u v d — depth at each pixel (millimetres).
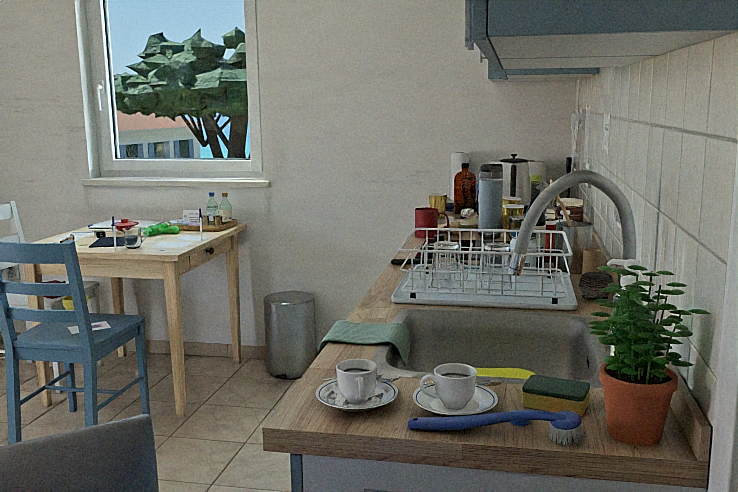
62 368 3827
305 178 3690
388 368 1295
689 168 1110
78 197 3959
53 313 2754
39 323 3253
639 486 979
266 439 1073
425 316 1643
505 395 1176
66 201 3978
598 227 2288
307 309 3590
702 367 1004
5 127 3963
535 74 2416
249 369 3781
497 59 1410
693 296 1067
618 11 870
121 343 3000
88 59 3882
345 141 3613
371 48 3500
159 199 3869
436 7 3405
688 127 1124
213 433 3056
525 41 997
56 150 3930
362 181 3636
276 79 3620
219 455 2865
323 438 1055
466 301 1678
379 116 3556
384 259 3692
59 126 3899
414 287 1751
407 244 2411
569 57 1405
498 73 2871
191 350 3998
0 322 2812
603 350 1374
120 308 3924
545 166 3450
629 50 1215
